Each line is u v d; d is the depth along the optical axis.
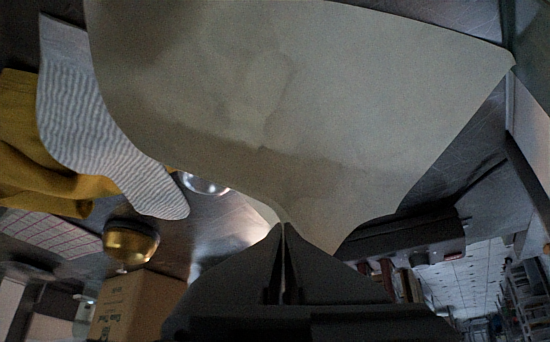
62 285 0.916
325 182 0.237
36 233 0.431
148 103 0.161
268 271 0.079
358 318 0.057
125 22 0.141
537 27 0.126
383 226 0.443
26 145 0.223
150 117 0.160
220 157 0.197
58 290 0.989
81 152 0.224
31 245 0.496
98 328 0.663
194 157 0.179
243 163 0.208
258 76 0.179
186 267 0.647
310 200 0.231
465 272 3.649
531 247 0.549
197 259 0.599
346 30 0.167
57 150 0.217
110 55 0.143
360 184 0.278
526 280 3.323
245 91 0.182
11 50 0.171
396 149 0.254
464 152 0.256
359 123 0.229
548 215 0.226
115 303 0.666
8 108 0.198
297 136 0.214
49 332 0.912
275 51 0.172
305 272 0.077
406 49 0.175
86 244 0.455
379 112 0.220
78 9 0.153
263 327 0.055
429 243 0.393
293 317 0.055
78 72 0.185
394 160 0.267
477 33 0.163
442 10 0.153
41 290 0.853
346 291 0.066
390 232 0.435
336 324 0.055
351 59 0.182
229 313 0.056
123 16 0.140
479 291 4.636
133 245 0.373
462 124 0.225
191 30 0.155
